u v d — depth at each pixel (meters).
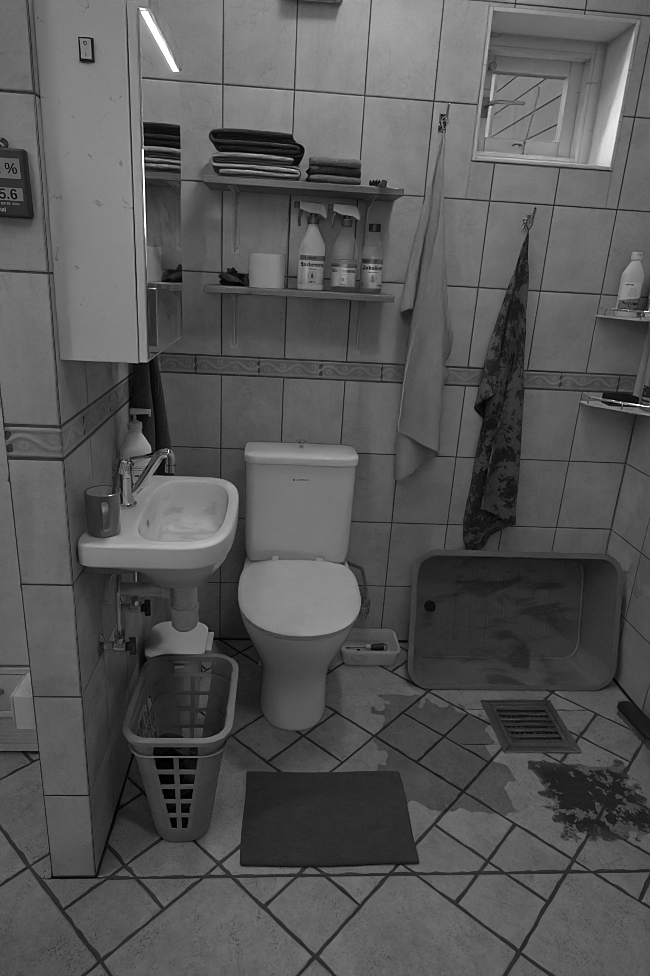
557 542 2.383
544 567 2.391
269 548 2.126
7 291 1.048
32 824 1.599
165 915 1.397
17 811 1.634
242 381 2.116
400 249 2.010
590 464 2.288
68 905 1.409
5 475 1.539
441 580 2.366
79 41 0.955
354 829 1.628
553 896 1.495
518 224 2.007
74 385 1.195
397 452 2.178
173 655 1.705
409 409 2.115
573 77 2.075
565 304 2.097
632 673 2.208
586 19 1.834
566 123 2.118
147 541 1.247
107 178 1.020
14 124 0.970
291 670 1.837
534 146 2.135
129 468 1.381
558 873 1.554
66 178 1.016
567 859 1.589
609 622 2.260
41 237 1.024
